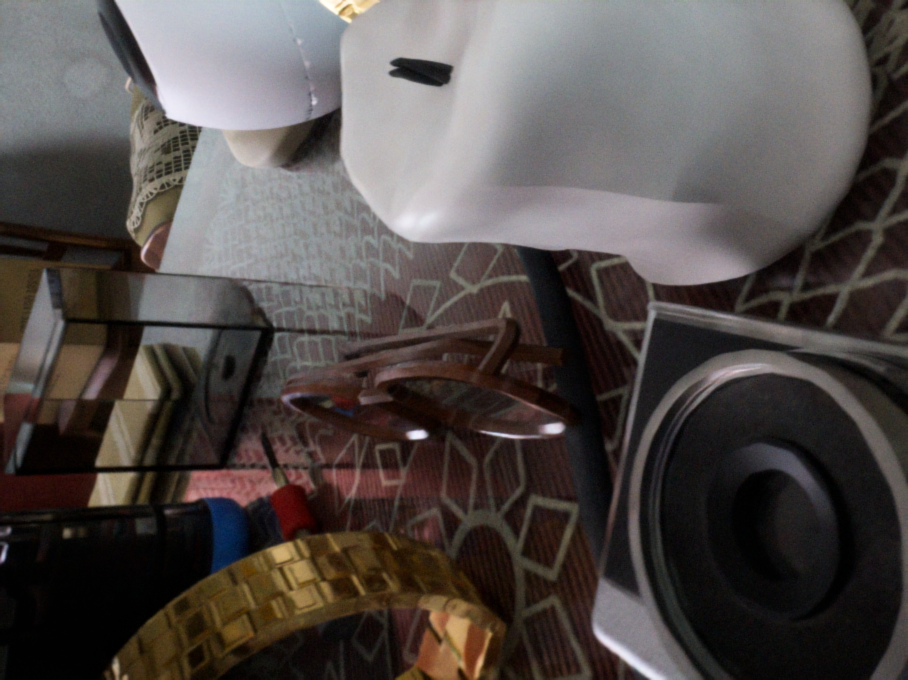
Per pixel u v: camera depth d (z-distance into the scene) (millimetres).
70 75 2291
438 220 160
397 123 193
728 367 137
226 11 338
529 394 221
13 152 2433
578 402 232
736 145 175
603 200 169
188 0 337
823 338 146
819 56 183
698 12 176
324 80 361
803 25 186
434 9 194
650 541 143
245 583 241
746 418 136
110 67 2296
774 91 177
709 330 166
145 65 349
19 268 2411
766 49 179
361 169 198
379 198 193
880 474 117
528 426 251
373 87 203
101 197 2609
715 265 195
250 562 247
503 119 152
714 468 137
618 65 161
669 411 145
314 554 248
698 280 205
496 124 152
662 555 141
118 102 2379
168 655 228
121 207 2653
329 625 312
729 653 128
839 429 123
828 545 120
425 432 294
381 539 259
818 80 181
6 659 385
